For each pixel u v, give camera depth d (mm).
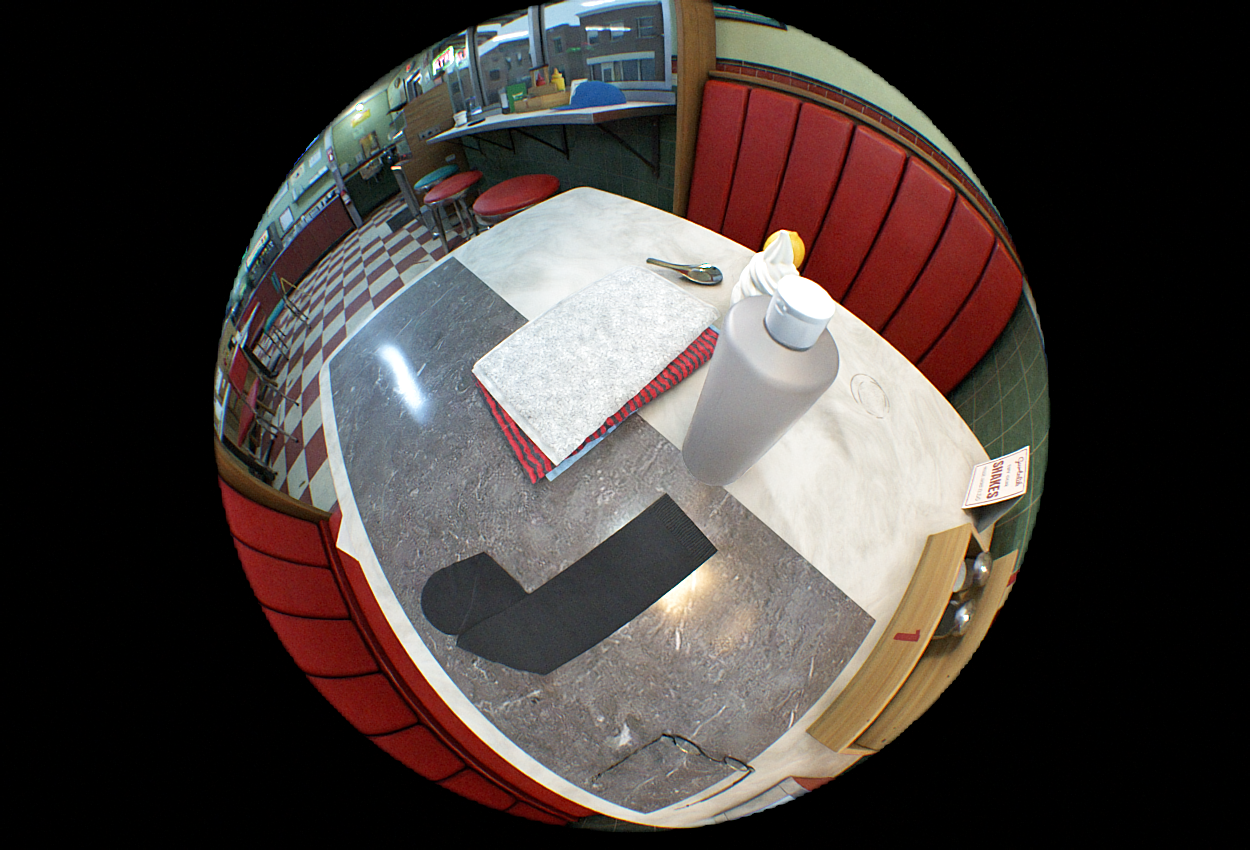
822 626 186
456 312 375
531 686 174
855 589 198
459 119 1050
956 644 81
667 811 82
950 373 500
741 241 810
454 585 213
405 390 316
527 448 263
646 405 294
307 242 2173
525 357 301
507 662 176
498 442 280
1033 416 132
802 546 224
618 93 611
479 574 208
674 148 825
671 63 506
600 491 256
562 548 234
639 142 889
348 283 1942
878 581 196
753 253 415
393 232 2340
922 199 319
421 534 236
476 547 233
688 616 204
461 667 177
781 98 387
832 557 216
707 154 663
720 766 123
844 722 103
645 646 194
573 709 165
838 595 197
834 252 613
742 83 436
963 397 460
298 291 2353
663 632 199
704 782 111
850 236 548
